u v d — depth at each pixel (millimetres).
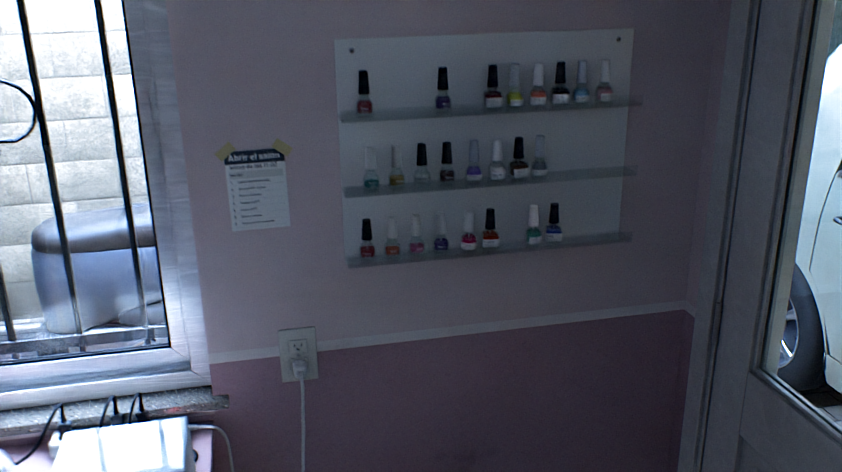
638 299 1696
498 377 1685
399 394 1646
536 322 1660
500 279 1608
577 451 1797
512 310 1638
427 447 1705
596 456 1814
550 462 1791
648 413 1805
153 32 1350
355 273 1535
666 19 1499
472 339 1640
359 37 1388
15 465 1275
